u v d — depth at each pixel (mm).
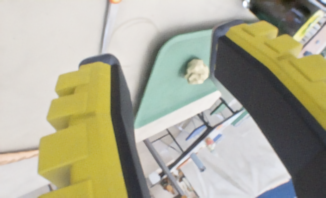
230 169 3752
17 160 274
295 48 54
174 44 312
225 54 65
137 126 452
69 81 54
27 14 150
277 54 53
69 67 224
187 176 4870
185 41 324
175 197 1107
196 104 703
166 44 268
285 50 54
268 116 53
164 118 602
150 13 235
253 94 58
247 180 3489
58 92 54
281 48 54
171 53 327
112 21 204
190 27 309
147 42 274
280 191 3065
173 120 684
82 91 52
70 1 165
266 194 3276
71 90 54
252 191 3466
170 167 2571
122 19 217
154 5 229
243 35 62
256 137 3169
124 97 58
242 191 3616
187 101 558
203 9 292
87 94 50
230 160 3702
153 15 241
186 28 304
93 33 208
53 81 225
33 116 247
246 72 58
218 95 804
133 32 243
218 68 73
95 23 200
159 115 499
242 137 3375
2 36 149
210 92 616
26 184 383
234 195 3828
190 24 302
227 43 62
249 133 3251
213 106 3694
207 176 4284
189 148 2188
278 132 50
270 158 3055
